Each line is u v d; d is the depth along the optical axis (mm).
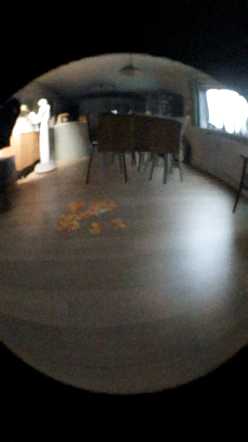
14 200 1381
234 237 930
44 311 497
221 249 832
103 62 1534
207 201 1420
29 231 949
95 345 407
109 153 3805
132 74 1381
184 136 3247
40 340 373
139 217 1123
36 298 543
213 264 735
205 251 825
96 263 753
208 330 427
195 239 919
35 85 1590
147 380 267
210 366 247
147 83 3357
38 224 1024
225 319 449
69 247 841
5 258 709
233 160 1745
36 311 487
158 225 1043
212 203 1389
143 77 2775
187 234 962
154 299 587
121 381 267
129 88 4134
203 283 638
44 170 2254
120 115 1209
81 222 1056
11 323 387
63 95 4080
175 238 928
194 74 1571
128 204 1291
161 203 1325
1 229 950
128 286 645
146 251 833
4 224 1010
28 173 2449
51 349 352
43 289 591
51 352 339
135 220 1089
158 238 927
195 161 3009
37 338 377
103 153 1495
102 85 3500
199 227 1031
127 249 845
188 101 2521
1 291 514
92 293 606
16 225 1004
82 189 1576
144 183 1751
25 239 875
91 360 347
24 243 841
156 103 2848
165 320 500
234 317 441
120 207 1245
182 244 881
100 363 340
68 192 1515
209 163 2387
